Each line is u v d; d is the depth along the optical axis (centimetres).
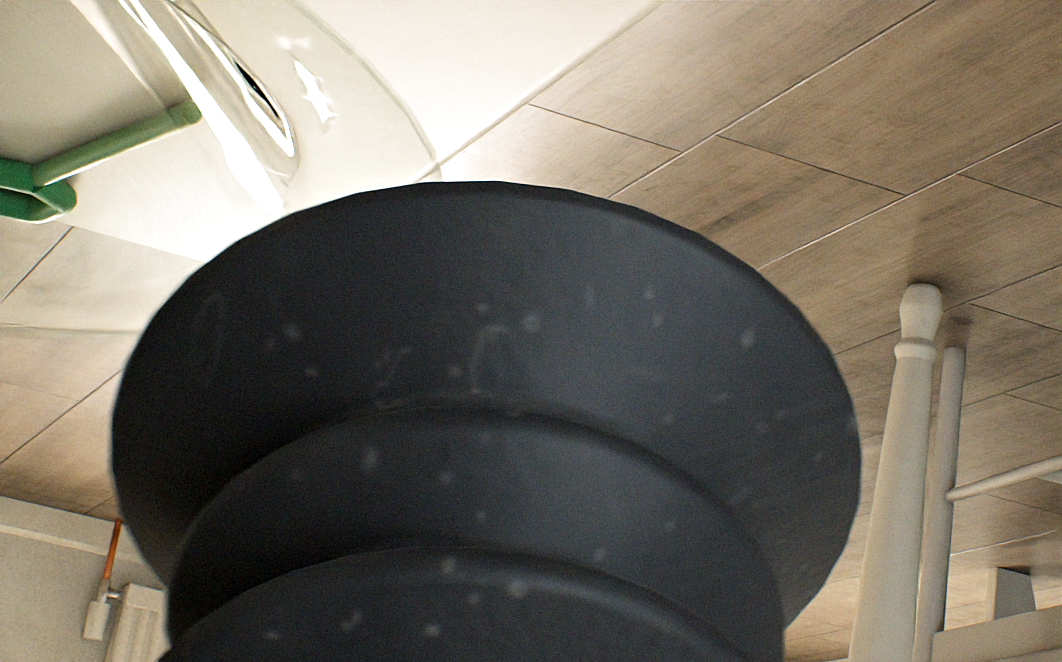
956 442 324.9
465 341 7.5
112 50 60.1
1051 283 299.6
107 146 65.2
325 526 7.2
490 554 6.7
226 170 67.1
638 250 7.6
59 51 60.7
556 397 7.5
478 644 6.7
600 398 7.6
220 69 60.2
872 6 234.4
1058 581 448.8
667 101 264.1
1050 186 270.3
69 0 57.6
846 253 300.6
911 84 250.2
